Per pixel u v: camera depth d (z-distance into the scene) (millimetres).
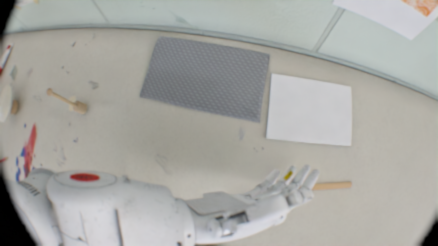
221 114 337
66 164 318
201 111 342
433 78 276
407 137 321
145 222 137
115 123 338
